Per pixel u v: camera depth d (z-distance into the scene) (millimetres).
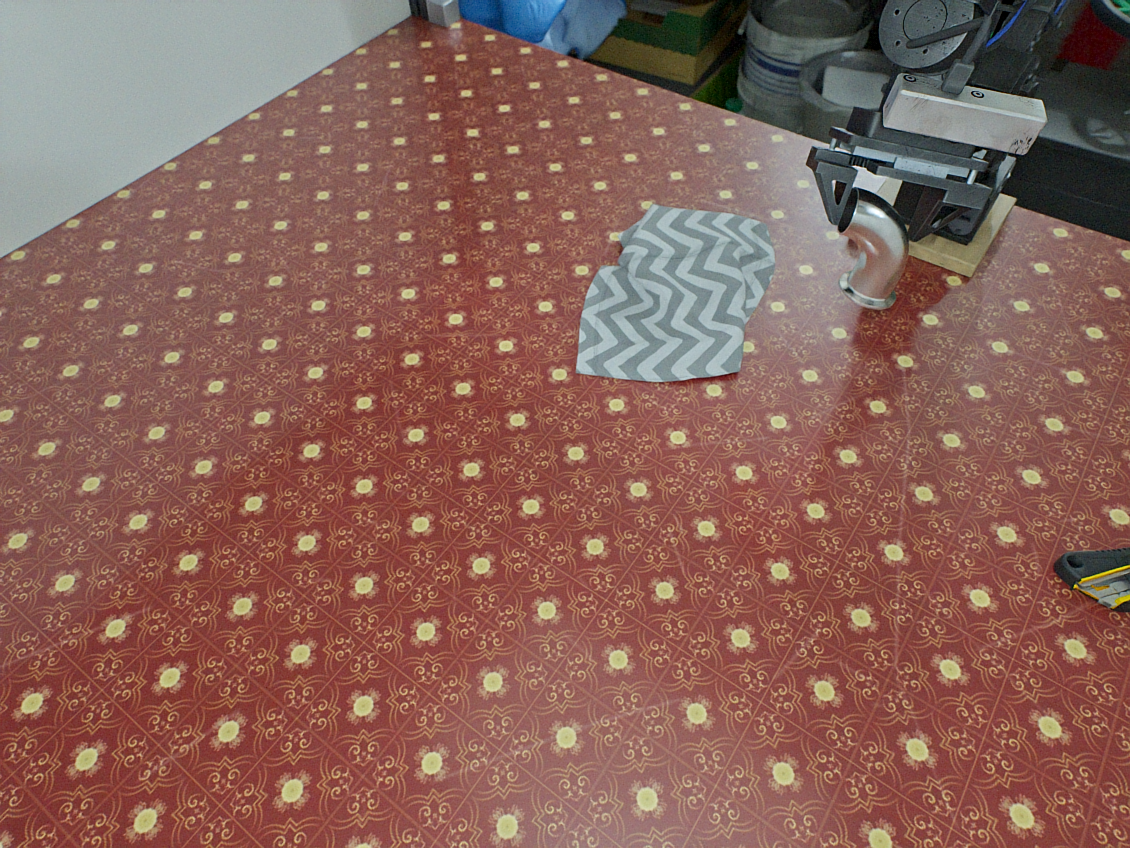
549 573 681
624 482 736
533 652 639
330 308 892
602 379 815
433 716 610
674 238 911
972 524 699
